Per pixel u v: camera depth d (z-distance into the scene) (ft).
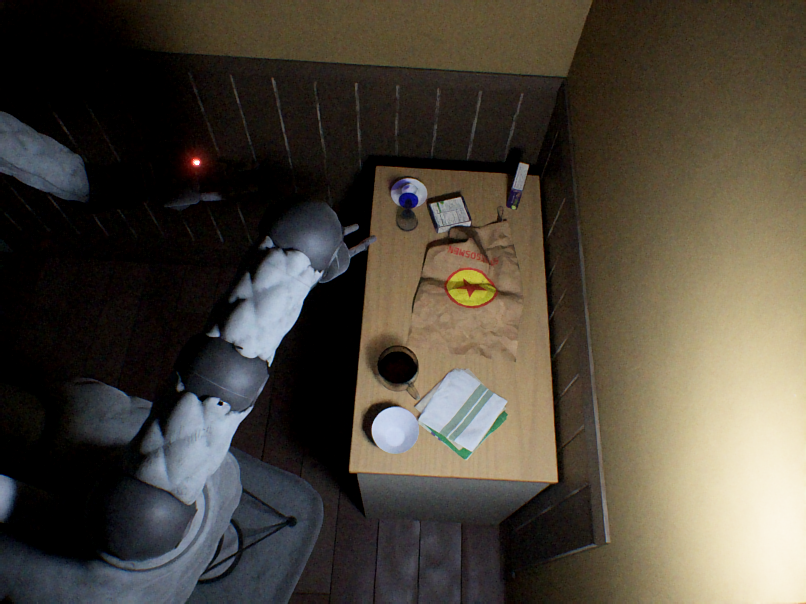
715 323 2.197
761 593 1.838
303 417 6.476
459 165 5.451
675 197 2.586
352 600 5.716
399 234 4.741
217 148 5.404
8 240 6.908
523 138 5.111
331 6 4.110
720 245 2.193
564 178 4.257
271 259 2.320
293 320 2.429
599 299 3.513
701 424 2.257
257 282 2.311
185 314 6.951
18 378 6.543
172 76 4.673
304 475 6.207
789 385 1.761
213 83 4.719
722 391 2.124
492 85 4.592
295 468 6.236
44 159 2.762
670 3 2.751
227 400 2.265
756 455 1.903
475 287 4.473
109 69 4.639
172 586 3.033
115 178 3.136
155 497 2.251
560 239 4.354
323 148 5.337
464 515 5.594
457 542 5.979
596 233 3.638
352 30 4.273
